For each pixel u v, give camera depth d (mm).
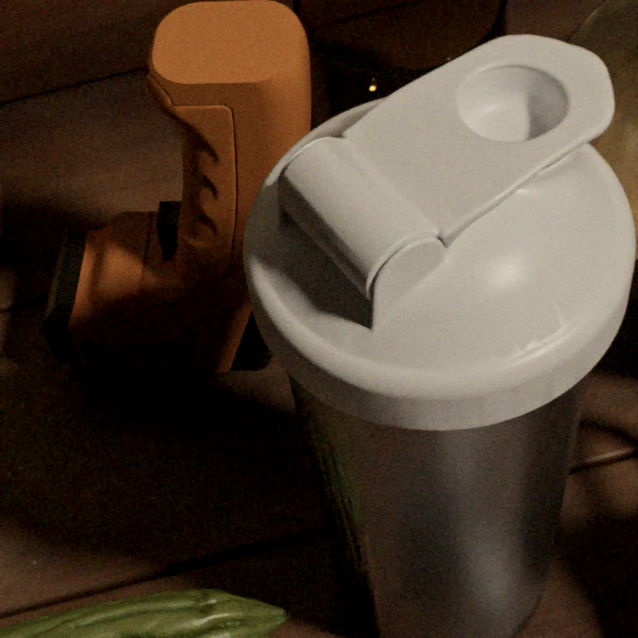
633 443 493
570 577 469
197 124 417
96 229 580
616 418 500
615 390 506
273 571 484
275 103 408
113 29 604
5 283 570
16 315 561
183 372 535
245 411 522
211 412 523
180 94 408
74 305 504
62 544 501
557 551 475
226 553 491
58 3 586
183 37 415
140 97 618
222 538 494
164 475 511
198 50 411
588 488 486
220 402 525
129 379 537
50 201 592
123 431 524
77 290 507
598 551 473
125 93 621
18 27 592
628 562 469
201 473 510
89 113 617
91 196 590
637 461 489
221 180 435
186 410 525
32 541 503
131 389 534
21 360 548
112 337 511
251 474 507
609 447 494
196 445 516
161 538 497
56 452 523
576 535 477
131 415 527
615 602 462
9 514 511
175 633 441
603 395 506
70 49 608
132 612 446
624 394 505
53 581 494
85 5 590
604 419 500
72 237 522
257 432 516
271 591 480
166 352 515
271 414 520
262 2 418
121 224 508
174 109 413
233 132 418
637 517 478
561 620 461
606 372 511
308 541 489
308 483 502
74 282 510
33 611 488
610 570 469
